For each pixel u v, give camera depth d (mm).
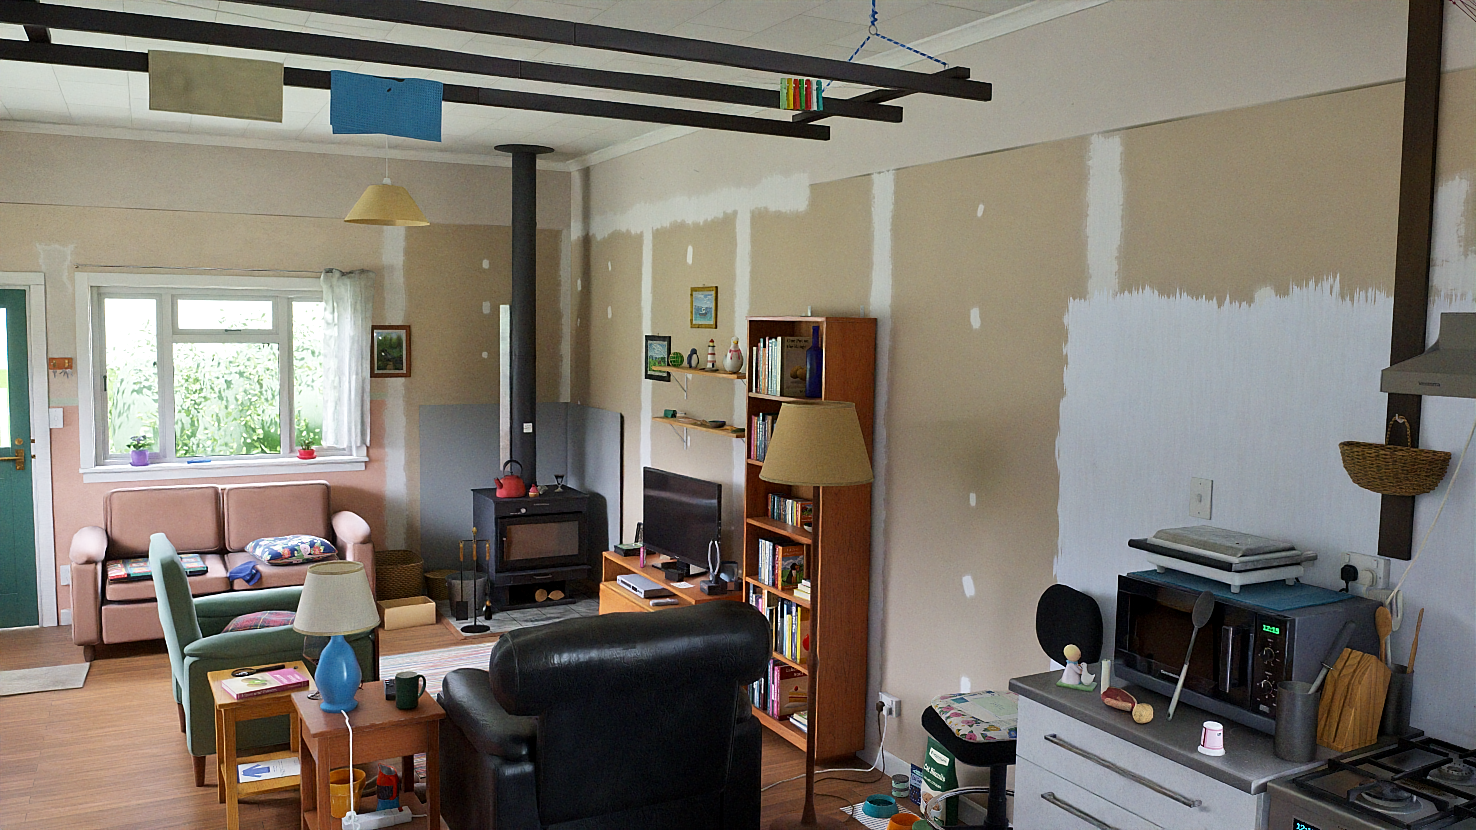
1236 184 3066
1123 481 3456
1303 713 2425
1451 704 2580
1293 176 2910
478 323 7553
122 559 6269
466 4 3807
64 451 6453
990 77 3942
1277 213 2956
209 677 4117
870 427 4607
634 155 6776
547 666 3260
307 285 7002
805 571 5110
